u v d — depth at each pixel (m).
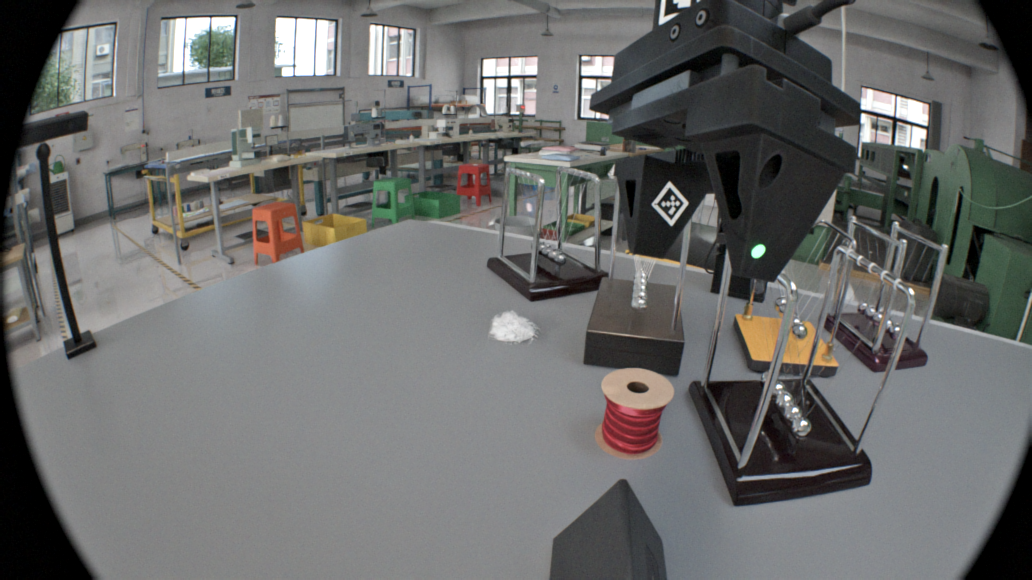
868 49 7.645
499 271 0.799
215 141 7.217
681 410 0.452
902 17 5.660
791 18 0.127
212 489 0.299
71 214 4.532
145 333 0.528
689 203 0.212
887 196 5.356
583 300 0.719
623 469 0.373
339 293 0.712
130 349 0.480
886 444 0.362
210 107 6.909
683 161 0.207
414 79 11.574
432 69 11.979
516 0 7.091
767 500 0.318
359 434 0.400
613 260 0.651
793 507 0.310
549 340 0.594
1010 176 2.400
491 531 0.306
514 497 0.341
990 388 0.416
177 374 0.447
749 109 0.100
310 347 0.545
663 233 0.211
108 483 0.261
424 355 0.546
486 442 0.404
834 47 8.099
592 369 0.530
